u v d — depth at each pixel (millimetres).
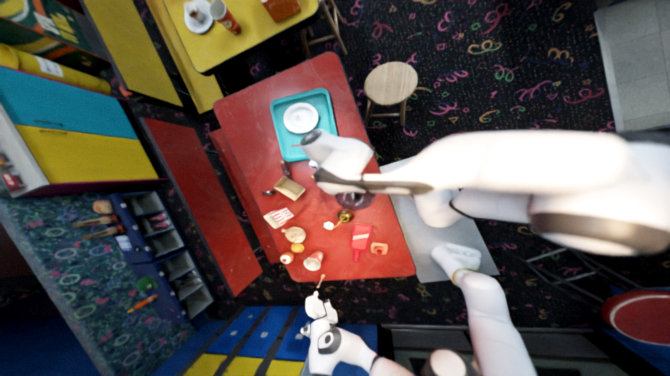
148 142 2089
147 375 1841
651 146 198
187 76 1272
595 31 1048
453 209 447
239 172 1344
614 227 187
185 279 2298
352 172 379
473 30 1178
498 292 533
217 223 1125
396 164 872
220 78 1691
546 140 191
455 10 1178
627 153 167
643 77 1041
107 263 1848
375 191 337
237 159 988
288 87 833
